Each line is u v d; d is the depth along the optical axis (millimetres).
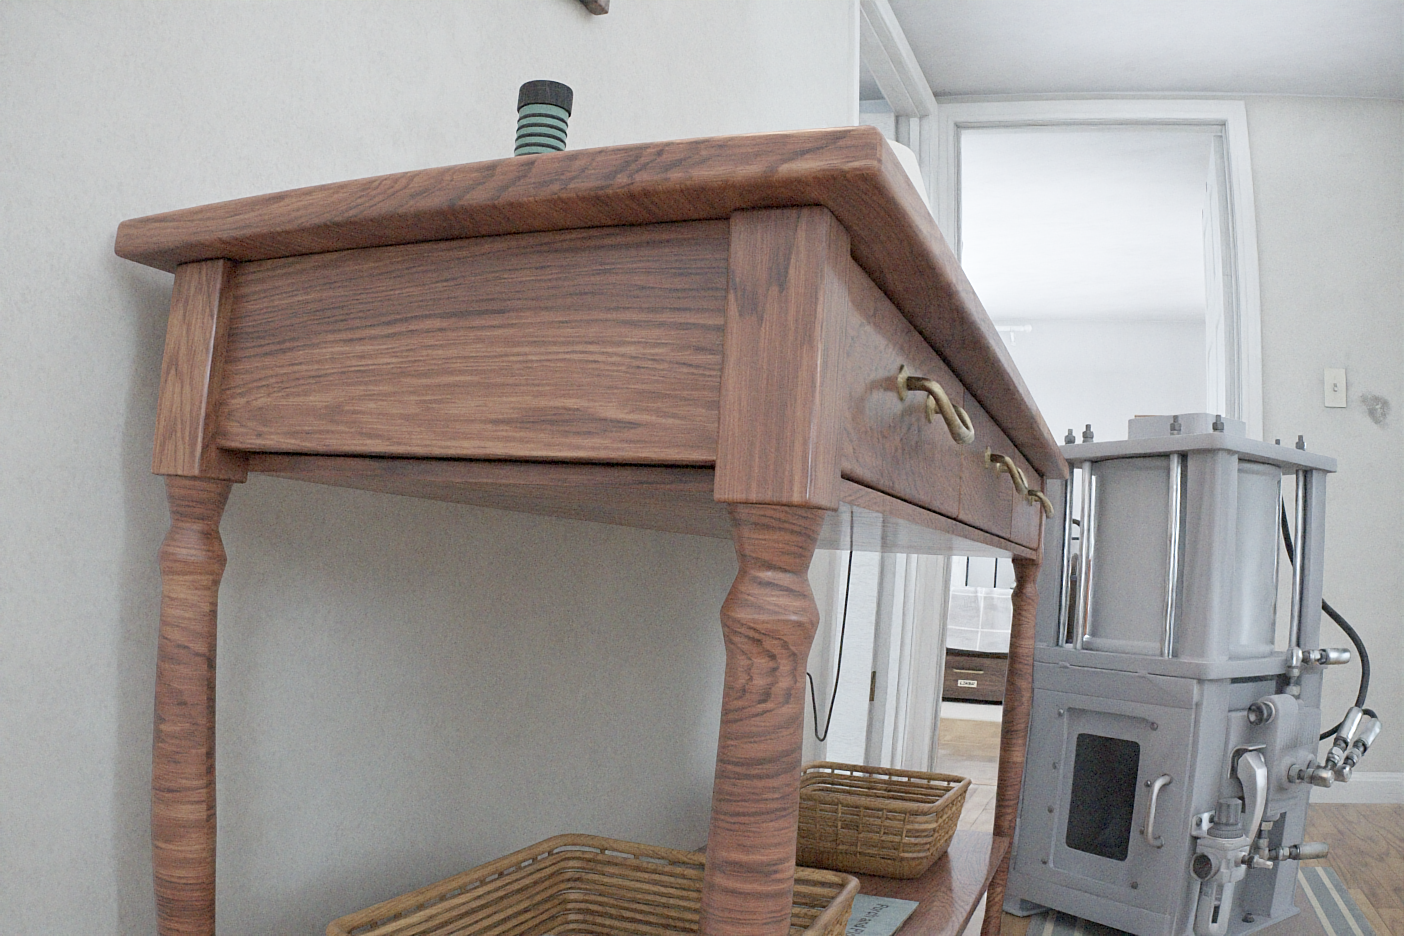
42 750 633
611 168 515
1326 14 2409
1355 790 2635
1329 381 2810
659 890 1016
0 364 605
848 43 2418
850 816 1418
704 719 1699
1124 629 1752
